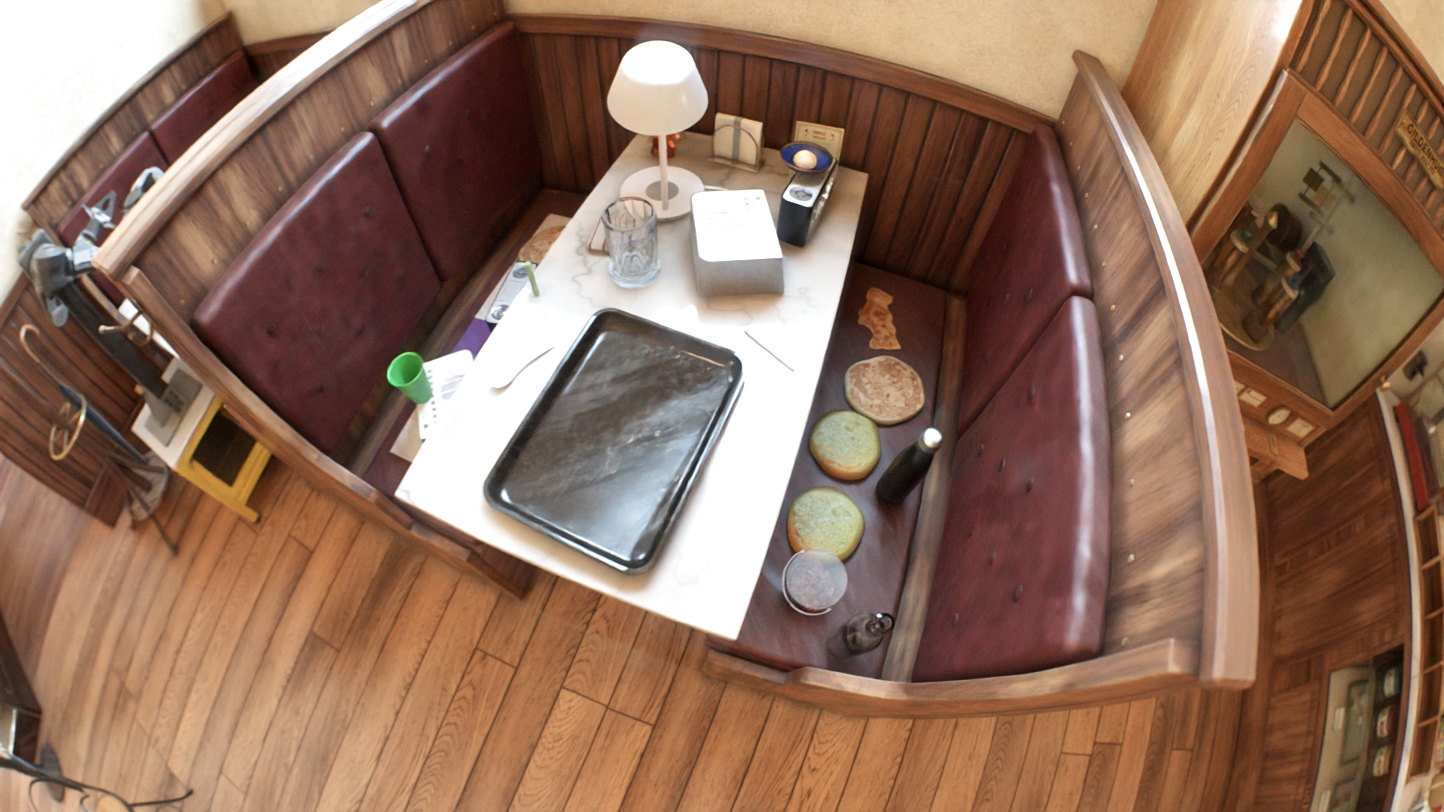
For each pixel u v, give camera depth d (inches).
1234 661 9.32
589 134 59.95
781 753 48.68
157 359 55.03
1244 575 10.72
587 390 37.69
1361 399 20.52
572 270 43.82
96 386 52.34
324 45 31.57
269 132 28.76
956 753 47.00
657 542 31.49
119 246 20.20
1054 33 32.32
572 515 32.96
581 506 33.27
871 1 37.36
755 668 38.78
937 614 33.33
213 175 25.53
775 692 47.21
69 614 46.80
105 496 55.30
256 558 58.05
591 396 37.44
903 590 41.66
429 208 46.35
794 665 37.81
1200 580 12.71
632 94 36.83
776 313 41.32
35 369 39.51
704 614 29.87
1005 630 23.03
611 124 57.81
